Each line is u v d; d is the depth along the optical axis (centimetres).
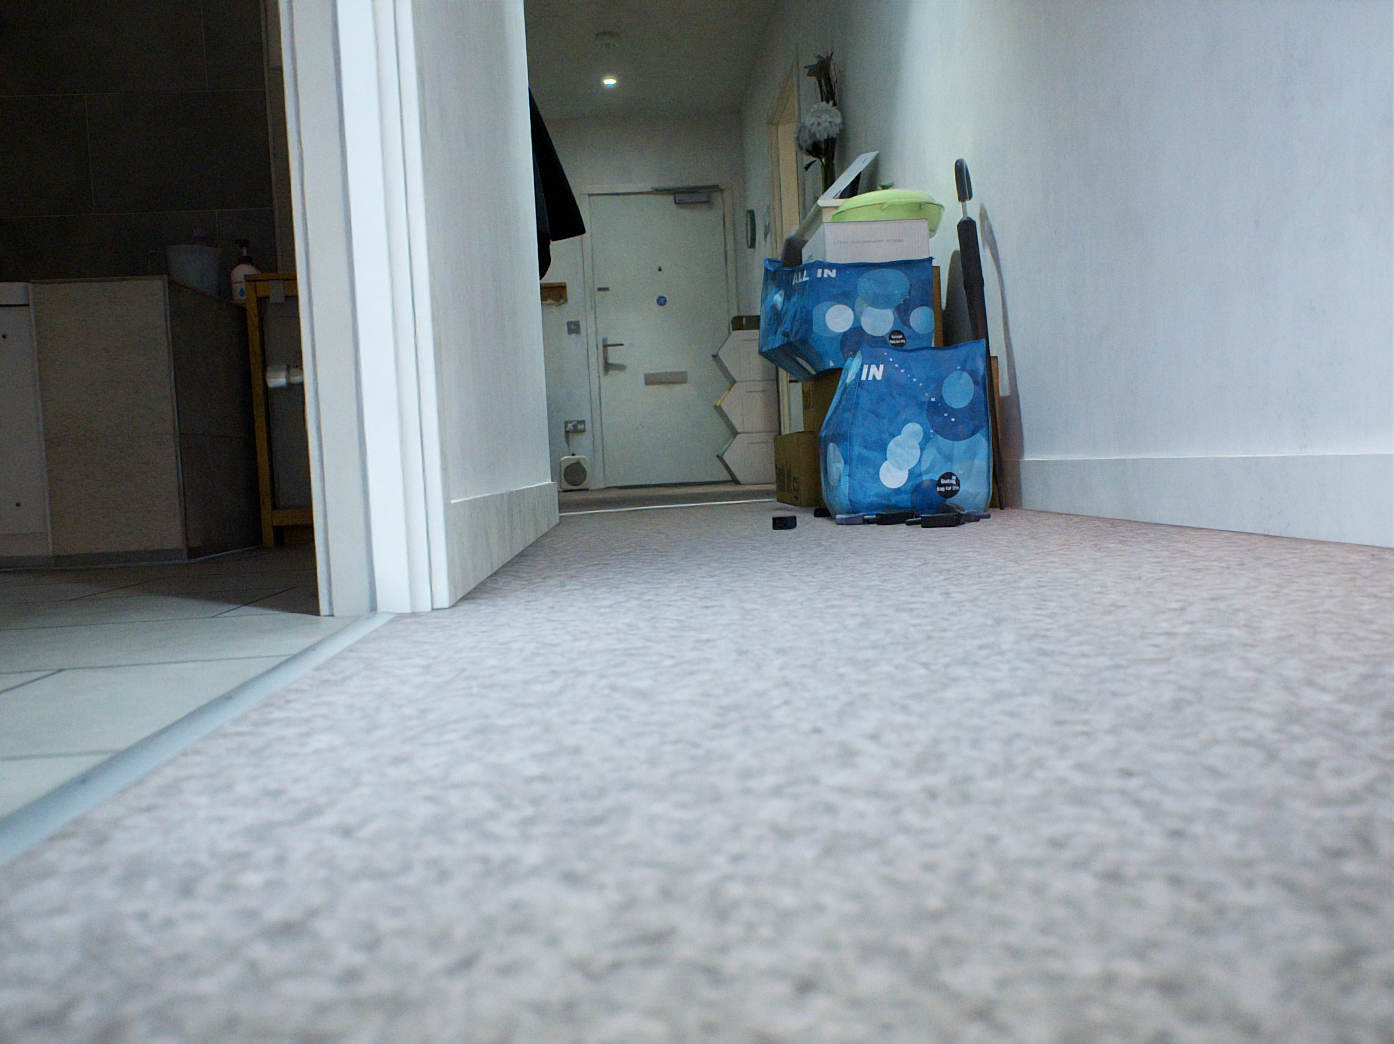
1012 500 249.5
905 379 223.7
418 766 52.2
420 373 112.5
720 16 585.3
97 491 203.5
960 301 284.5
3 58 266.9
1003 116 246.0
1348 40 130.1
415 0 113.3
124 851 42.0
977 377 225.9
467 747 55.4
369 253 109.5
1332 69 133.3
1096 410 205.6
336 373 111.0
